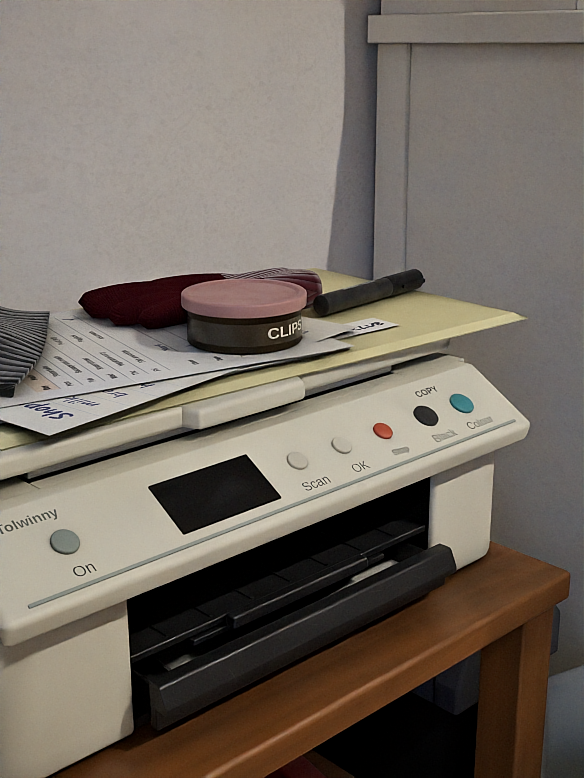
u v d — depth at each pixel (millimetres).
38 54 972
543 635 848
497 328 1201
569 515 1184
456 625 763
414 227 1257
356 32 1232
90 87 1015
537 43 1091
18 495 604
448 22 1135
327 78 1217
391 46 1218
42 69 978
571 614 1210
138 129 1061
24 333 748
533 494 1214
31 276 1017
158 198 1096
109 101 1032
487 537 852
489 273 1193
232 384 711
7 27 947
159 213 1101
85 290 1060
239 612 674
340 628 706
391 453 733
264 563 742
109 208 1059
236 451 682
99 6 1003
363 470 711
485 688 868
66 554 578
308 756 1098
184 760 622
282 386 721
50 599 553
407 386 795
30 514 589
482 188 1176
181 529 618
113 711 622
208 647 701
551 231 1125
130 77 1042
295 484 679
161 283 884
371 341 807
